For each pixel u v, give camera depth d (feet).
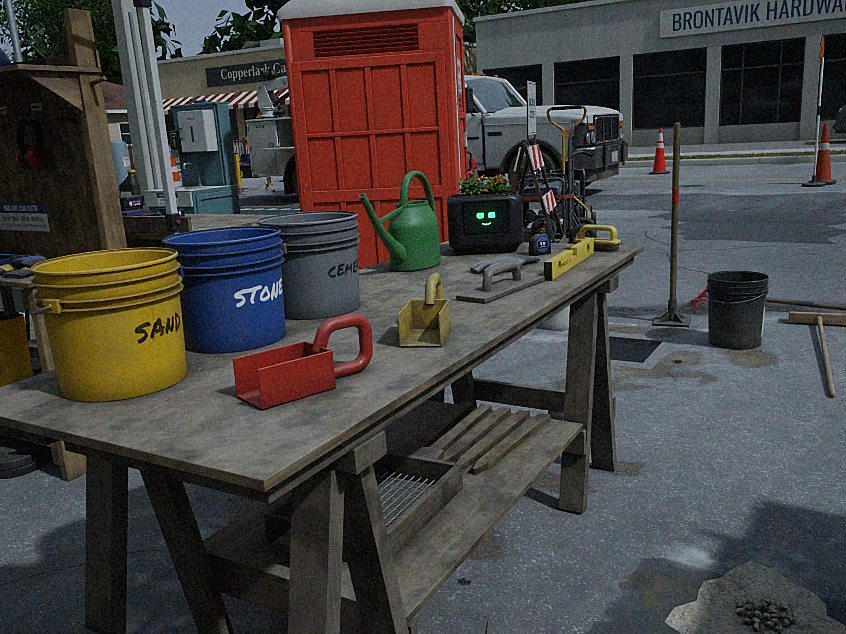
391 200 18.401
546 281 6.836
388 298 6.528
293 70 17.889
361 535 4.465
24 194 10.656
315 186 18.558
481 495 6.409
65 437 3.918
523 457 7.084
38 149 9.897
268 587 5.507
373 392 4.216
